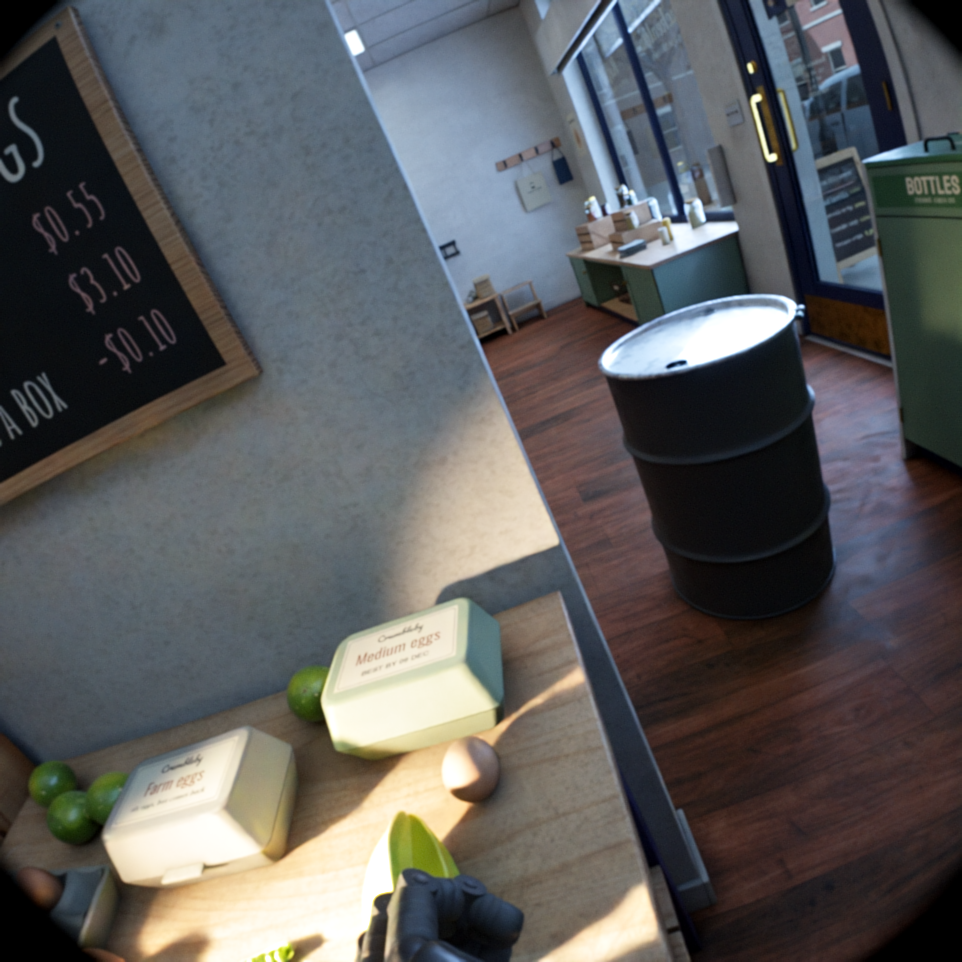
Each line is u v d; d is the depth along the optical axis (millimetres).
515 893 318
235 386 465
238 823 375
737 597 1391
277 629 590
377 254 448
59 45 345
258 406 492
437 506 542
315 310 462
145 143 401
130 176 392
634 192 4998
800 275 2662
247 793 393
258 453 509
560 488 2455
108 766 590
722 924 838
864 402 2060
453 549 563
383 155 419
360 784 443
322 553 555
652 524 1583
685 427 1205
